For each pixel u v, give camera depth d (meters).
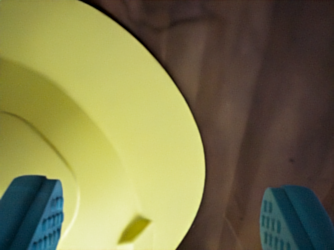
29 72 0.258
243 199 0.263
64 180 0.223
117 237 0.256
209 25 0.225
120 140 0.259
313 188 0.238
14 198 0.102
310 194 0.112
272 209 0.111
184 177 0.264
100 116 0.257
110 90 0.253
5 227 0.092
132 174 0.265
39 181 0.110
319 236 0.095
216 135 0.252
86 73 0.254
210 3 0.220
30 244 0.089
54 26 0.254
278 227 0.104
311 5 0.198
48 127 0.238
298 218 0.102
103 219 0.245
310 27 0.202
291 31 0.207
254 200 0.260
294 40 0.208
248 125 0.239
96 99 0.256
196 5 0.223
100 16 0.247
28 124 0.227
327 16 0.197
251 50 0.220
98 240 0.243
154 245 0.285
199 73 0.240
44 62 0.258
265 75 0.222
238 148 0.249
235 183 0.261
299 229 0.098
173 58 0.243
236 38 0.221
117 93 0.253
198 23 0.227
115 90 0.253
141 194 0.268
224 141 0.251
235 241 0.280
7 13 0.263
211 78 0.238
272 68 0.219
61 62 0.255
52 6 0.253
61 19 0.252
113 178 0.255
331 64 0.205
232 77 0.232
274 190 0.113
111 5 0.246
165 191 0.267
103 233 0.246
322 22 0.199
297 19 0.203
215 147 0.256
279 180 0.246
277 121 0.231
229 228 0.278
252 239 0.273
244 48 0.222
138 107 0.253
